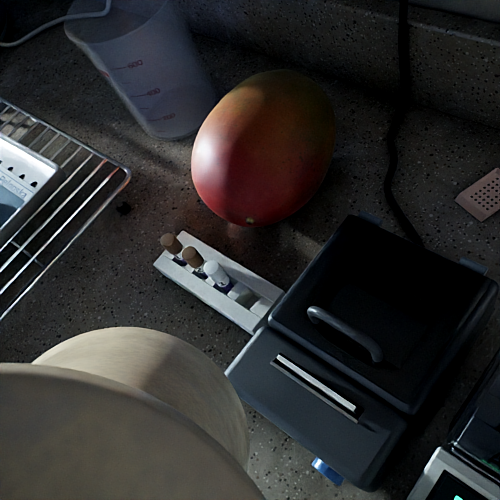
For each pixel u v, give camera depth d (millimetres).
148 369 114
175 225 478
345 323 287
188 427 52
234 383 324
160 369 117
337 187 447
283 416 306
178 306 435
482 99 411
